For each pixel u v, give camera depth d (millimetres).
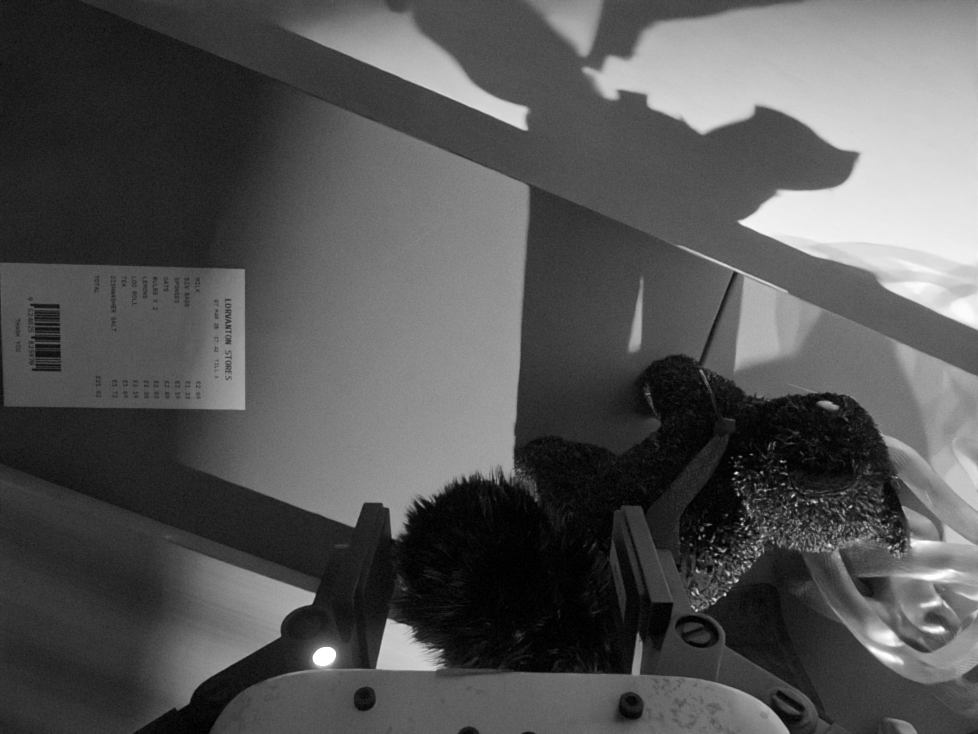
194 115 300
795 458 195
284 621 137
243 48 366
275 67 379
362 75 340
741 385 339
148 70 297
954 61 166
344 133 308
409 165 313
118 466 309
